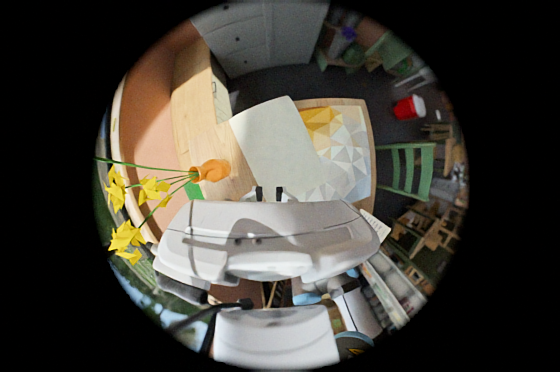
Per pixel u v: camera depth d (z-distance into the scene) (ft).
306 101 0.787
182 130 1.600
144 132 0.844
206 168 0.623
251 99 2.726
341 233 0.227
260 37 1.055
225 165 0.825
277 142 0.886
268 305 1.955
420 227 2.761
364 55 1.173
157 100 0.950
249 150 0.899
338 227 0.245
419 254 1.790
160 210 1.152
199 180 0.552
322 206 0.314
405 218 3.323
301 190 1.005
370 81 2.317
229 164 0.912
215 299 1.263
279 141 0.883
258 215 0.265
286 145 0.894
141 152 0.837
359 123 0.826
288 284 5.481
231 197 1.020
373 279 1.486
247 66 2.021
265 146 0.893
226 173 0.850
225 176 0.863
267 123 0.838
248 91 2.633
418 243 1.848
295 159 0.928
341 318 3.475
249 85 2.565
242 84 2.536
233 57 1.499
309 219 0.264
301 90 2.660
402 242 3.116
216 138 0.860
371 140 0.875
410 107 1.663
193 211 0.238
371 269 1.617
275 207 0.299
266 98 2.736
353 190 1.022
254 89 2.622
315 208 0.305
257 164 0.933
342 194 1.030
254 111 0.806
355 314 0.243
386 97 2.459
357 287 0.406
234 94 2.634
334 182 0.992
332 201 0.343
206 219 0.225
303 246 0.199
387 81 2.150
